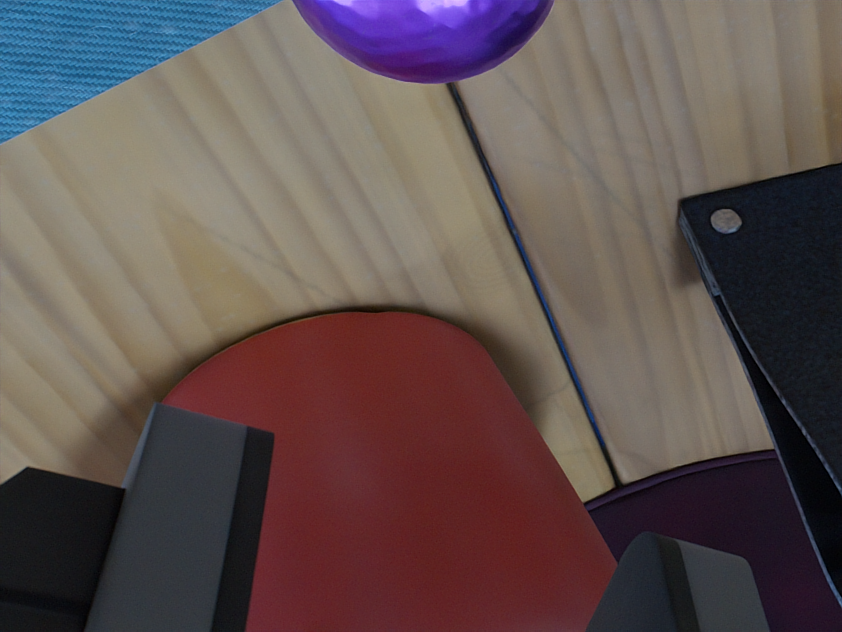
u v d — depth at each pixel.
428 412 0.325
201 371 0.338
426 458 0.315
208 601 0.080
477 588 0.293
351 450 0.313
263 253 0.323
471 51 0.242
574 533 0.322
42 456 0.346
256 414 0.323
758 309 0.341
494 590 0.294
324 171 0.311
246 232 0.316
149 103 0.283
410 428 0.320
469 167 0.326
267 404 0.324
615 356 0.399
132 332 0.327
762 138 0.354
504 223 0.346
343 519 0.301
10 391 0.327
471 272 0.352
